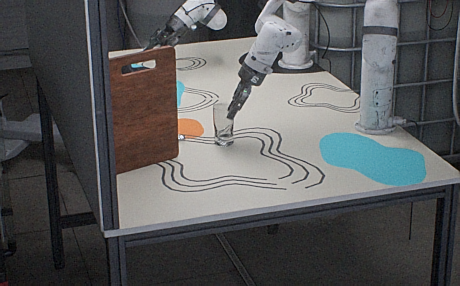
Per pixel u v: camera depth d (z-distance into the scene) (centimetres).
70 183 467.9
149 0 565.4
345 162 268.9
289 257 398.0
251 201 246.6
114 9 642.3
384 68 282.6
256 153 275.6
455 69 431.4
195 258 398.1
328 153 275.0
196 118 302.0
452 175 260.1
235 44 376.2
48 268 391.8
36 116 510.7
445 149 454.8
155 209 243.0
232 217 242.0
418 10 422.8
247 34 588.4
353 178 259.0
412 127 444.7
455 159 456.5
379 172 262.4
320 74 340.8
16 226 426.6
